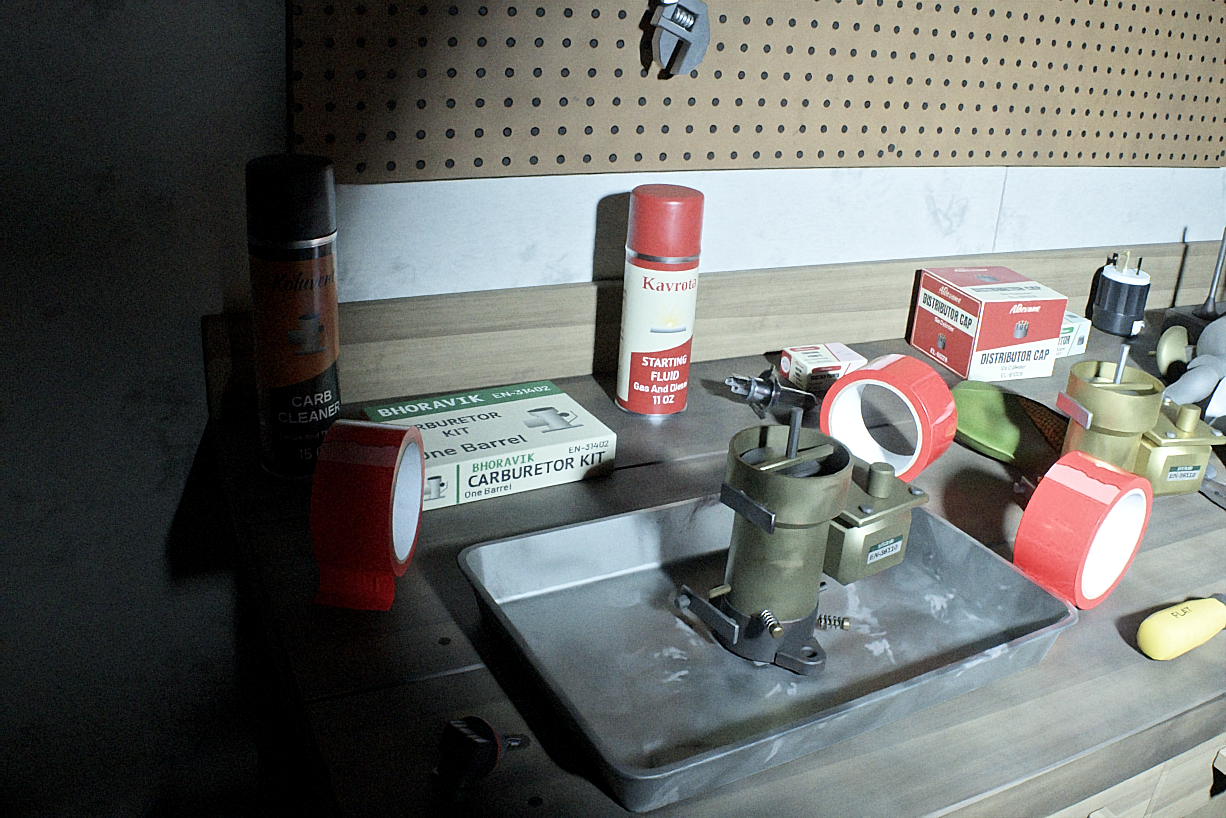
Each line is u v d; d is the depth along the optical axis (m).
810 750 0.576
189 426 0.926
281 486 0.819
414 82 0.874
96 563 0.934
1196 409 0.783
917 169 1.167
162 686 1.009
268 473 0.832
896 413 1.026
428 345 0.977
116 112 0.803
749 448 0.656
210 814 1.089
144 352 0.885
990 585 0.710
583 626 0.679
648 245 0.919
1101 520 0.681
